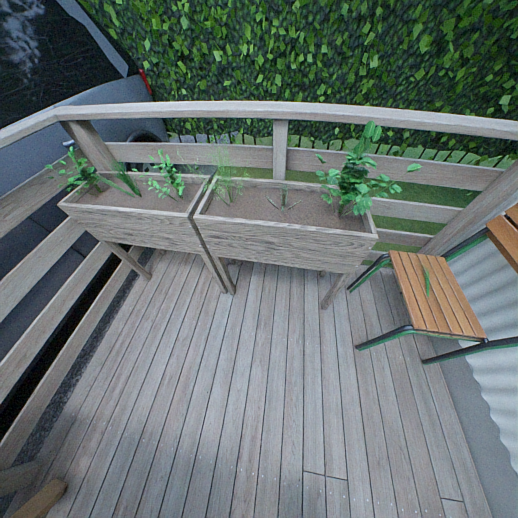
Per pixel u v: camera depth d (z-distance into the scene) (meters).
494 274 0.713
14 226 0.637
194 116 0.623
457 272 0.897
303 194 0.762
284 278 1.286
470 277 0.822
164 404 0.868
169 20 1.230
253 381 0.927
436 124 0.517
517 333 0.620
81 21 0.916
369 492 0.685
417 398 0.860
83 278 0.914
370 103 1.435
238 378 0.935
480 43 1.056
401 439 0.774
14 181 0.697
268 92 1.470
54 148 0.824
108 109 0.661
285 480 0.714
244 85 1.390
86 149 0.838
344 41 1.178
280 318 1.120
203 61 1.407
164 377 0.937
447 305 0.640
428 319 0.612
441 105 1.331
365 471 0.721
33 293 0.786
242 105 0.606
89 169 0.739
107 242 0.936
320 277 1.286
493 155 1.518
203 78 1.491
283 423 0.834
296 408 0.857
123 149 0.862
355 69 1.256
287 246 0.682
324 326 1.085
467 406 0.770
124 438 0.789
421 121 0.520
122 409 0.853
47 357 0.989
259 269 1.334
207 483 0.710
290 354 0.999
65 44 0.850
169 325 1.100
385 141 1.644
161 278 1.304
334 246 0.634
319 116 0.563
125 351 1.015
